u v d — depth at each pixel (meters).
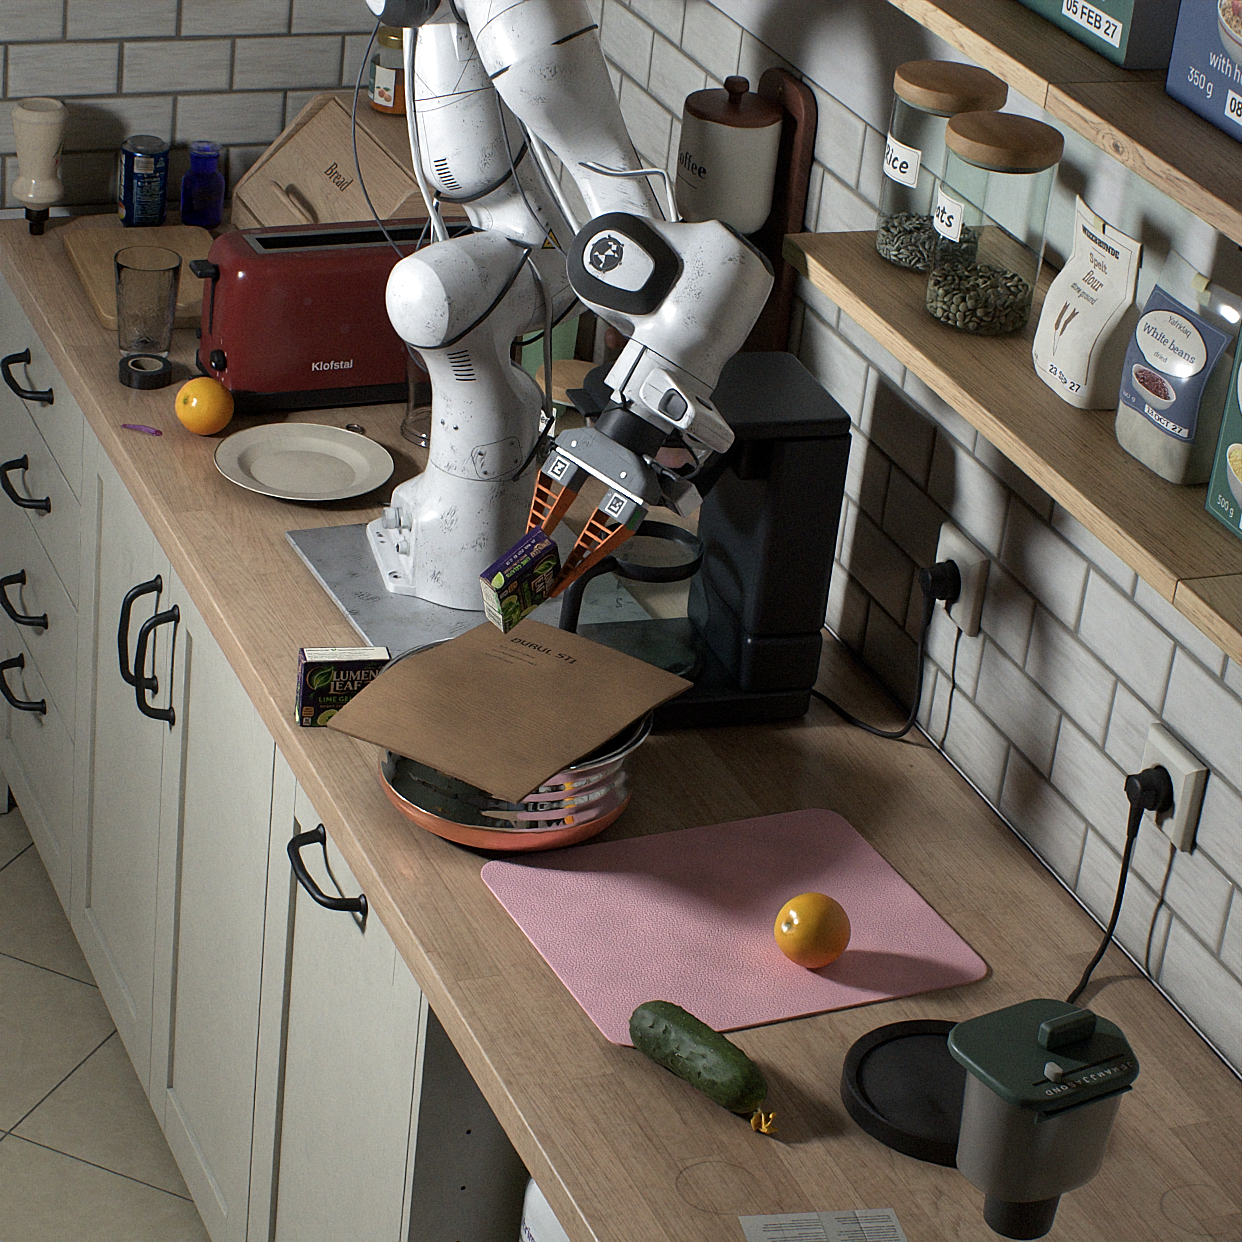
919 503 3.188
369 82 4.190
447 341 3.168
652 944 2.826
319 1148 3.238
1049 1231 2.520
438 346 3.171
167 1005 3.744
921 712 3.224
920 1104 2.629
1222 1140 2.652
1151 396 2.508
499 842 2.906
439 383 3.249
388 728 2.896
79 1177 3.898
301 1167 3.307
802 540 3.111
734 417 3.040
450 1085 2.899
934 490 3.157
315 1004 3.203
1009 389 2.645
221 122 4.296
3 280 4.227
